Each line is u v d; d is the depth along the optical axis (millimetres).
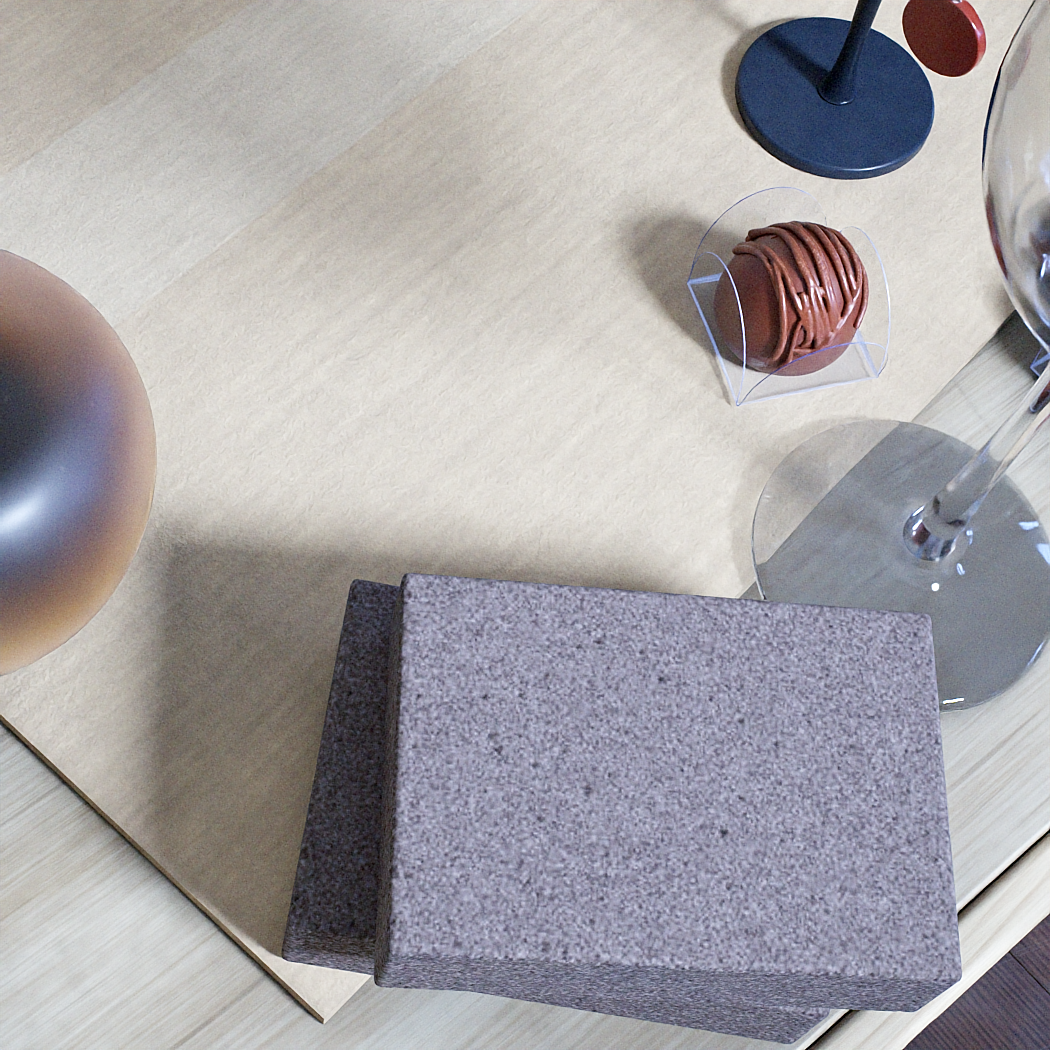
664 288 465
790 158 485
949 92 506
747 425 450
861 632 372
